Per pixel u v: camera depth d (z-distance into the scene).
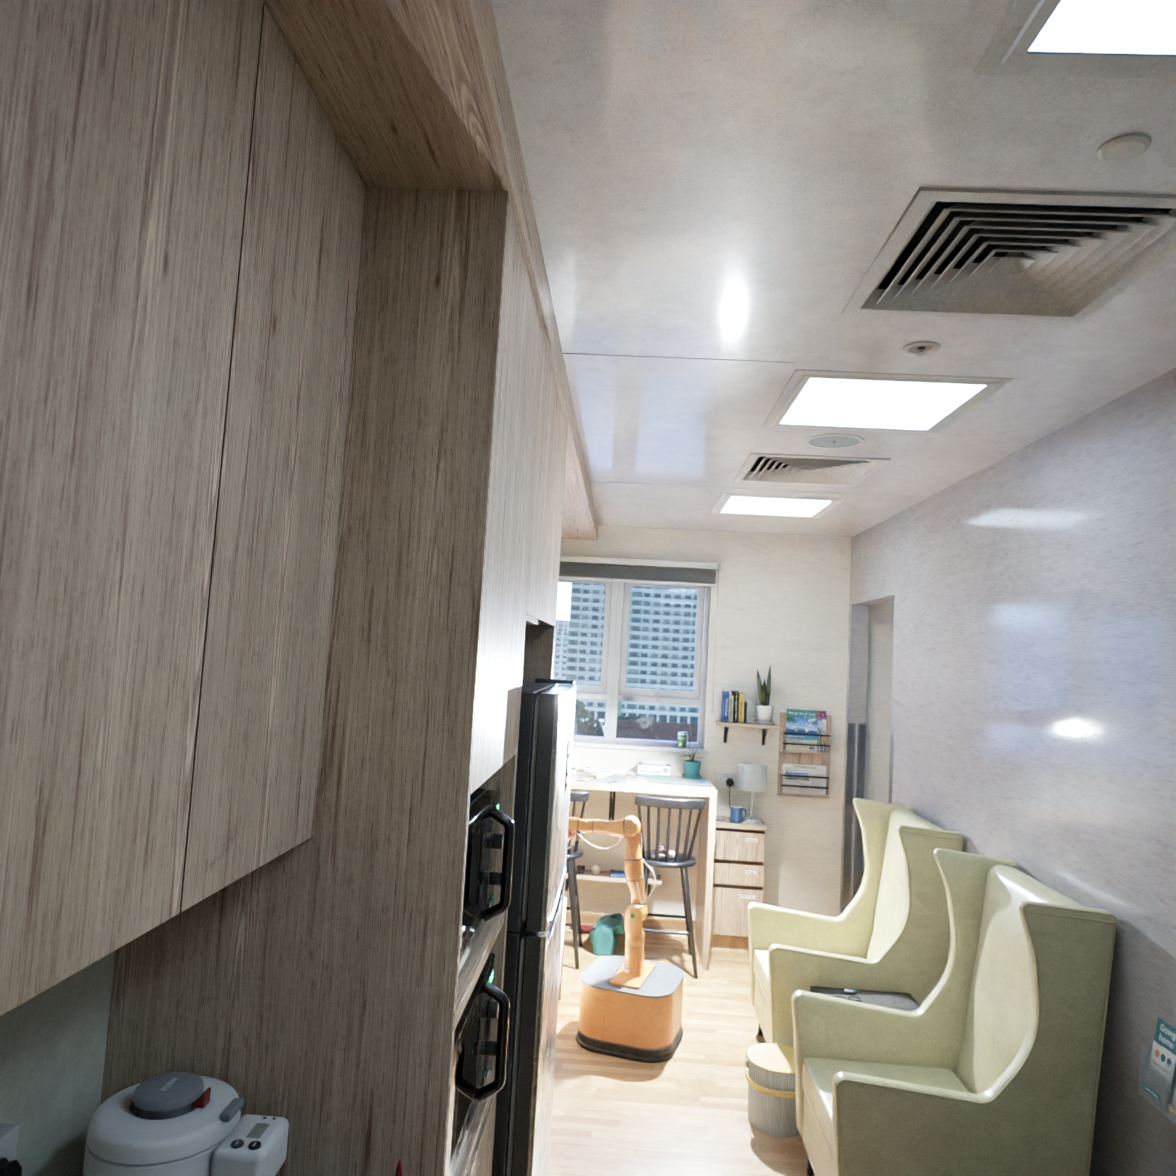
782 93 1.396
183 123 0.937
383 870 1.448
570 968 5.176
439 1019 1.424
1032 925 2.611
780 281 2.080
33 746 0.749
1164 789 2.443
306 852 1.456
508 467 1.723
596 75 1.378
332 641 1.485
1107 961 2.611
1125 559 2.694
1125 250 1.828
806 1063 3.139
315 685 1.428
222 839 1.119
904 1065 3.175
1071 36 1.231
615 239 1.916
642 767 5.835
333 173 1.388
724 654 6.032
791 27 1.250
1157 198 1.625
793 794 5.923
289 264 1.235
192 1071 1.434
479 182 1.516
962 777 3.881
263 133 1.131
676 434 3.547
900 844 3.823
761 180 1.650
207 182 0.994
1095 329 2.257
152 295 0.895
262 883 1.455
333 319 1.423
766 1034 3.978
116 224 0.828
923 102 1.398
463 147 1.413
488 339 1.518
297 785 1.371
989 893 3.174
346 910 1.445
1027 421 3.096
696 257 1.980
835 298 2.158
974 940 3.249
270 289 1.177
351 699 1.475
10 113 0.684
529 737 2.212
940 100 1.391
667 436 3.587
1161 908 2.429
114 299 0.831
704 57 1.323
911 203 1.694
